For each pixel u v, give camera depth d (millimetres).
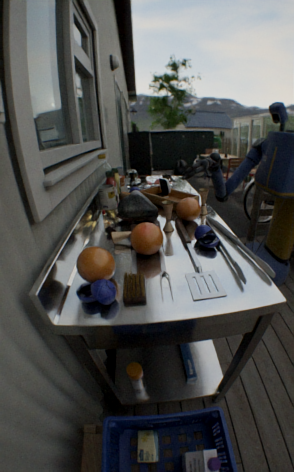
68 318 420
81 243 670
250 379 959
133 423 403
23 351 348
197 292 473
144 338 465
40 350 408
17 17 219
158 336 464
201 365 896
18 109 325
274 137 1204
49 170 668
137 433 443
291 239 1490
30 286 411
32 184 411
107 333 421
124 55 3763
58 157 633
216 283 495
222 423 350
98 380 583
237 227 2653
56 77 710
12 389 266
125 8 2196
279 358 1037
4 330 301
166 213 727
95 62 1084
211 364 894
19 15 221
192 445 401
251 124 4550
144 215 818
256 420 740
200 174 5428
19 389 292
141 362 935
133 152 3671
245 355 561
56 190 548
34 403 315
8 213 368
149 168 3856
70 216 724
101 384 603
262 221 2683
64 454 339
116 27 2419
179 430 446
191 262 585
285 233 1508
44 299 379
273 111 1087
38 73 2193
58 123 829
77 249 624
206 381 817
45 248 520
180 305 445
